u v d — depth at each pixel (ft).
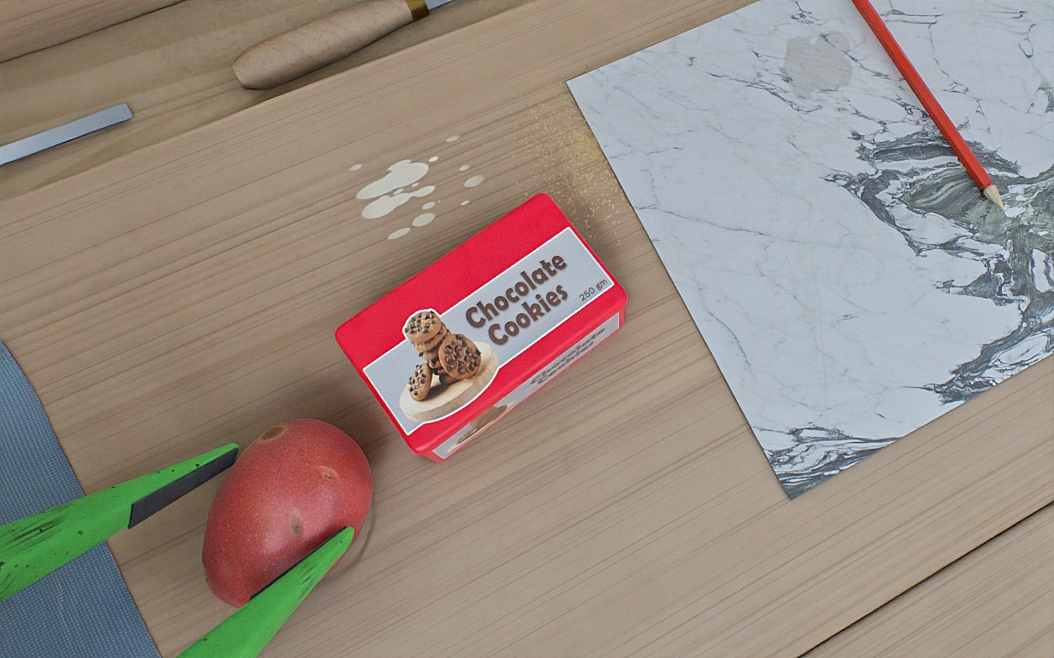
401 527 1.497
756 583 1.502
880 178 1.786
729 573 1.505
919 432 1.613
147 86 1.973
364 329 1.451
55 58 1.982
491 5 2.109
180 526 1.475
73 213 1.654
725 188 1.755
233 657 1.102
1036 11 1.957
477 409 1.418
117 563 1.450
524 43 1.850
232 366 1.574
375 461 1.532
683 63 1.852
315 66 1.978
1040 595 1.526
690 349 1.639
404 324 1.458
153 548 1.461
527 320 1.474
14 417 1.512
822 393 1.619
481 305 1.478
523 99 1.803
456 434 1.447
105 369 1.557
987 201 1.783
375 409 1.563
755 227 1.729
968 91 1.873
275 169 1.712
